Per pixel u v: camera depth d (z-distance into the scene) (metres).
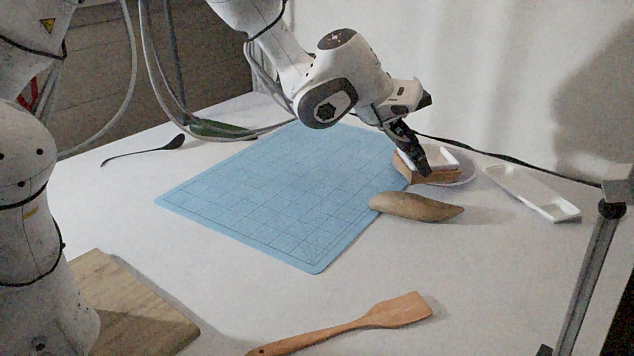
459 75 1.236
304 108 0.824
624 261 0.872
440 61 1.241
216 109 1.543
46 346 0.634
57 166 1.213
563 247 0.909
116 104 1.921
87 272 0.835
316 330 0.737
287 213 1.013
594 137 1.076
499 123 1.211
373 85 0.843
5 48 0.517
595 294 0.800
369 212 1.013
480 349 0.703
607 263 0.868
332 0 1.395
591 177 1.116
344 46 0.792
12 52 0.523
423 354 0.696
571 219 0.989
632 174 0.505
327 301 0.791
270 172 1.169
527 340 0.717
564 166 1.139
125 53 1.888
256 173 1.166
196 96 2.225
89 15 1.720
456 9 1.166
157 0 1.911
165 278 0.844
